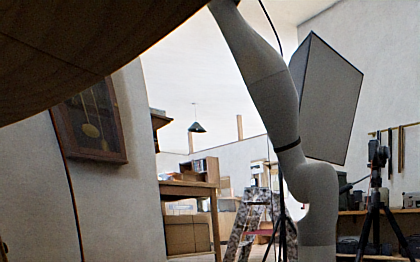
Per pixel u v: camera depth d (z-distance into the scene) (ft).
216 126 24.303
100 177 8.307
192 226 11.004
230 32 1.917
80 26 1.137
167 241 10.414
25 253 7.503
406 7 9.299
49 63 1.408
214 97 18.495
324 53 4.922
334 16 10.797
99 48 1.233
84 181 8.085
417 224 9.878
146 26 1.074
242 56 1.951
